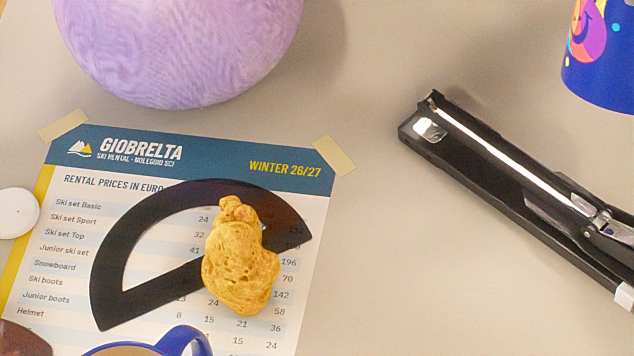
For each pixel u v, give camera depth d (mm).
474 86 968
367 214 916
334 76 985
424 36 998
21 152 974
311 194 929
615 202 903
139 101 935
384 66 986
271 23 908
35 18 1045
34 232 934
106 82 928
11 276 916
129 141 970
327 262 898
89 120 985
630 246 835
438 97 922
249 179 941
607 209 855
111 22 883
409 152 941
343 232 910
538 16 998
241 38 896
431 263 890
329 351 862
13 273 917
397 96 969
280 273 897
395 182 929
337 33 1007
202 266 869
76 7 896
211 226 923
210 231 921
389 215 914
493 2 1009
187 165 953
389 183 929
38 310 899
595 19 773
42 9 1050
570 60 801
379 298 880
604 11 767
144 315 889
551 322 858
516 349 850
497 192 900
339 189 930
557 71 968
